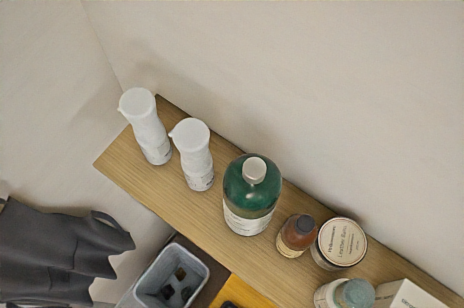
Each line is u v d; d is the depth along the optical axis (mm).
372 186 598
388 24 349
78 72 841
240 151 812
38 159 895
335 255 667
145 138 691
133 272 2088
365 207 671
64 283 1263
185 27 571
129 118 619
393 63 381
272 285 719
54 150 925
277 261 733
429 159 462
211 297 2246
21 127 793
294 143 647
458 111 377
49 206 1044
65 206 1113
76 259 1207
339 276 723
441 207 526
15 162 837
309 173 704
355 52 400
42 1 666
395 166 517
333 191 701
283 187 784
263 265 731
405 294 597
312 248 717
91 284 1546
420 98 395
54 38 733
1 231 822
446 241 590
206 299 2242
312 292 714
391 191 575
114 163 805
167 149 767
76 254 1211
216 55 579
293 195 778
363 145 525
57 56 765
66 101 862
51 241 1023
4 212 802
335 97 480
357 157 559
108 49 844
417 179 509
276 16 431
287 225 623
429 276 721
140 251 1975
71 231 1159
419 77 374
